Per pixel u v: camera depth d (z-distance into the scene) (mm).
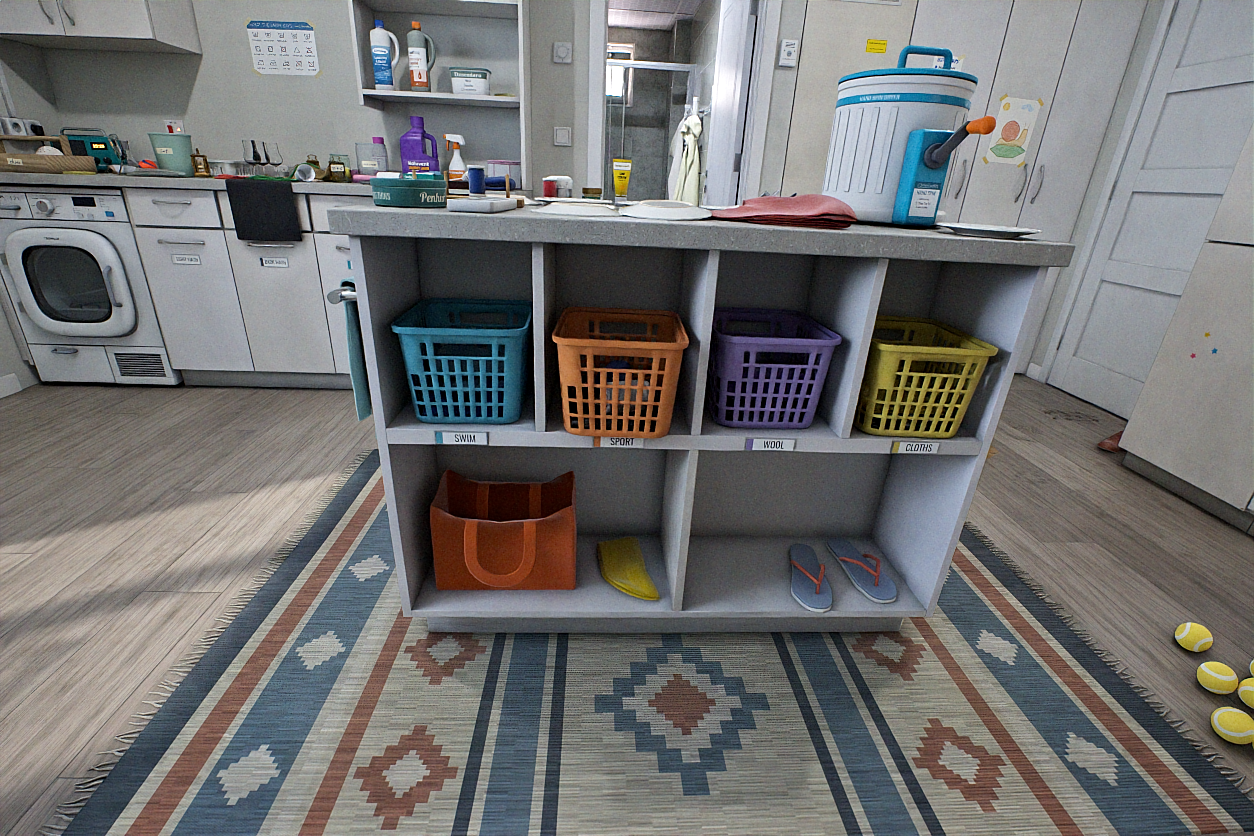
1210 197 2415
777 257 1213
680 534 1149
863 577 1335
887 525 1440
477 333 965
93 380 2540
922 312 1278
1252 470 1787
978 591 1502
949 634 1348
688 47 5170
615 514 1454
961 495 1152
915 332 1247
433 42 2419
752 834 907
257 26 2535
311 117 2694
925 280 1249
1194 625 1320
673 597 1224
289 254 2354
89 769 947
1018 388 3188
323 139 2735
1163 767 1042
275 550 1530
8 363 2429
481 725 1067
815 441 1073
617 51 5592
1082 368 3047
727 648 1277
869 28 2662
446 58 2627
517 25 2589
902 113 1049
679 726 1086
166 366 2535
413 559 1197
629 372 966
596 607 1223
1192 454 1976
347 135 2734
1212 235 1920
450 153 2790
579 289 1219
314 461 2005
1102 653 1315
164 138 2364
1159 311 2638
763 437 1064
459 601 1220
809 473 1434
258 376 2628
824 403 1151
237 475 1888
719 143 3301
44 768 945
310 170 2425
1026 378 3379
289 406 2454
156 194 2234
